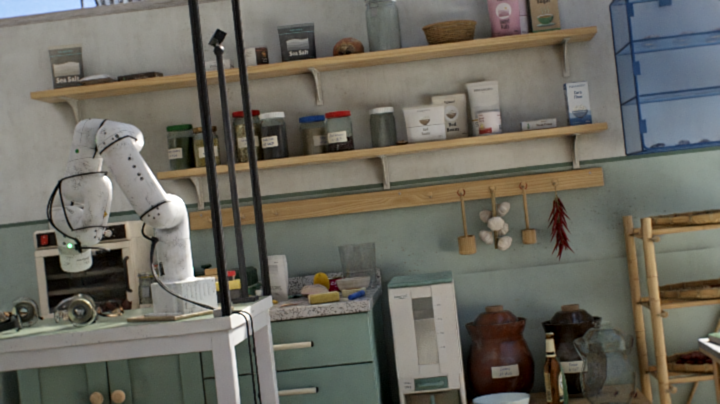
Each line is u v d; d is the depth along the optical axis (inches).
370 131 165.44
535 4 161.56
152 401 144.22
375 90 165.39
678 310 162.72
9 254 168.81
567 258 163.69
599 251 163.40
